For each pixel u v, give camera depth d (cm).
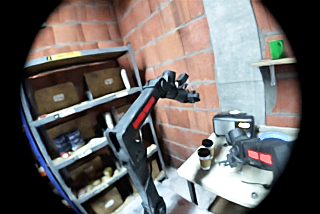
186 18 94.4
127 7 140.5
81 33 135.6
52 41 115.9
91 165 124.4
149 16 121.2
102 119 143.9
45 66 100.0
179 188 146.8
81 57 113.6
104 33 154.0
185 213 46.1
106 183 111.0
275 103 69.9
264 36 63.0
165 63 127.3
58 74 122.4
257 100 75.8
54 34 116.4
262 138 69.6
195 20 90.3
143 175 36.1
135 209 52.4
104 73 134.3
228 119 77.4
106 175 121.9
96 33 147.3
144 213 42.7
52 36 115.3
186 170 64.9
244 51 72.5
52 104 100.1
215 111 103.7
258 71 70.4
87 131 122.7
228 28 74.3
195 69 104.6
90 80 125.2
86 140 122.0
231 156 48.9
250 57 71.1
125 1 139.5
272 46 53.9
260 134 75.3
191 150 141.7
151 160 155.5
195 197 72.1
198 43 95.0
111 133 36.0
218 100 98.7
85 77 122.2
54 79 120.0
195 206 48.0
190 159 72.4
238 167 57.0
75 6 127.5
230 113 81.9
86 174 120.3
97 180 116.2
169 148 173.5
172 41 111.9
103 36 153.3
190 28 95.3
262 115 76.0
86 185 111.4
